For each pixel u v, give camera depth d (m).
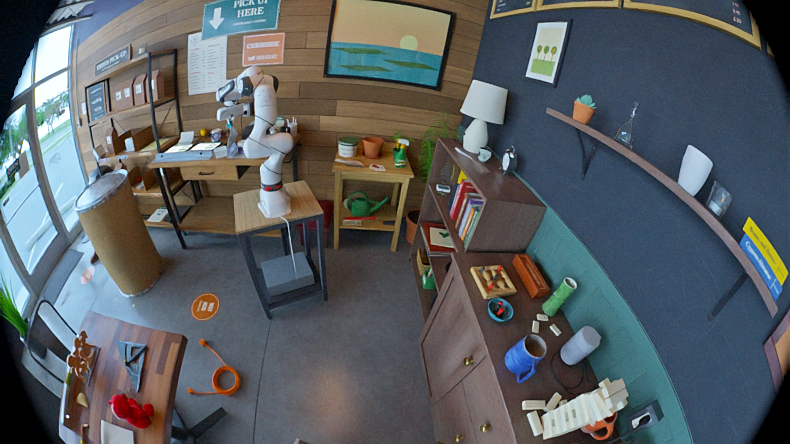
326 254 2.124
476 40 1.585
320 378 1.284
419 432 1.109
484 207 0.973
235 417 0.937
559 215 0.949
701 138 0.298
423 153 2.180
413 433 1.101
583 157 0.762
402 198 1.953
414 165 2.244
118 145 1.265
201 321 1.338
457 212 1.405
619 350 0.562
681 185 0.329
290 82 1.638
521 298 0.908
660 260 0.470
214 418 0.851
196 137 1.678
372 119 1.937
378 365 1.426
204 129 1.675
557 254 0.948
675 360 0.339
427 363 1.328
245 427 0.912
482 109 1.208
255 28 1.292
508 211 1.001
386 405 1.222
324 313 1.661
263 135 1.013
